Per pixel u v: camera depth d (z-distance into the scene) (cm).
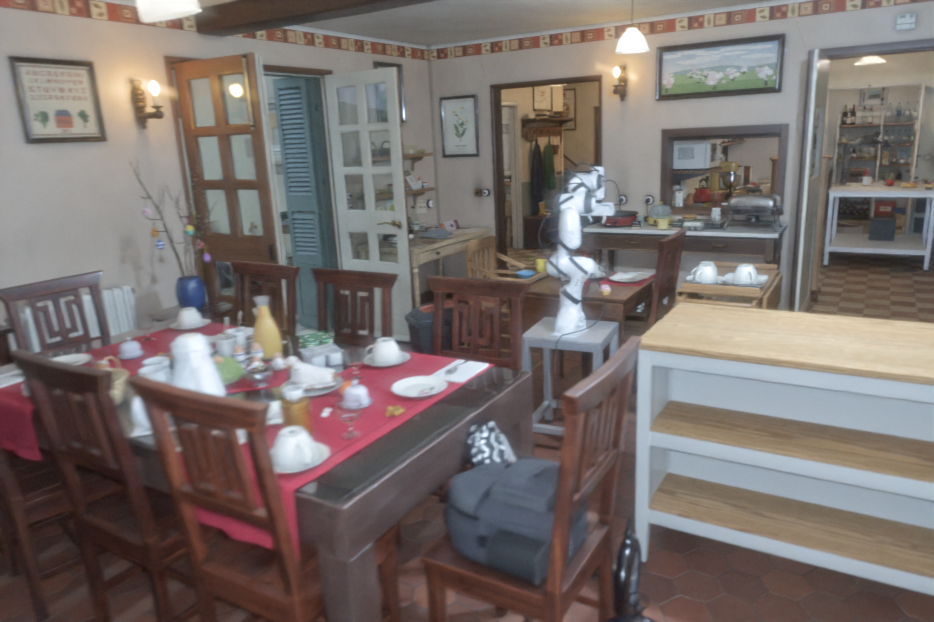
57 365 193.9
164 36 421.9
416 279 572.7
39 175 366.5
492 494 187.1
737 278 345.5
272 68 495.5
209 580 195.5
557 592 173.7
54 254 376.8
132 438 216.0
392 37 595.2
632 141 580.9
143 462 212.7
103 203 398.0
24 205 361.4
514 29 582.1
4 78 348.1
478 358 286.9
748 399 255.5
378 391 244.2
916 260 789.8
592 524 207.2
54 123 370.3
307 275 600.4
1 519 265.9
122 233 409.6
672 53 547.3
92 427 198.4
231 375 256.7
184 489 185.8
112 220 403.6
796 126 514.9
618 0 473.6
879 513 241.1
